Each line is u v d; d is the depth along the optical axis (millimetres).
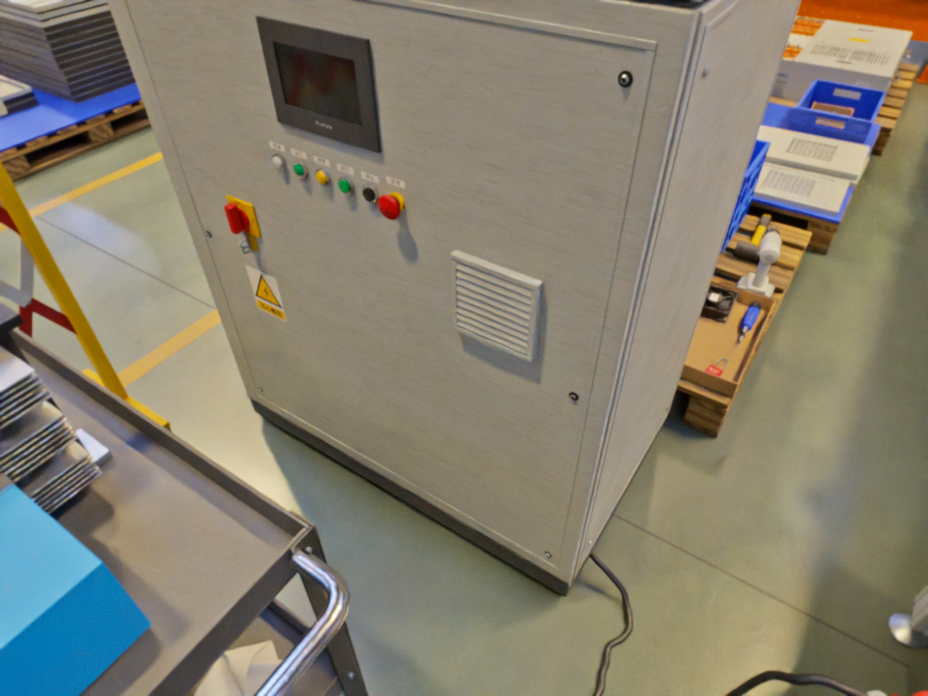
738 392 1864
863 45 3192
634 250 759
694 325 1427
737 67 794
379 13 770
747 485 1621
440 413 1220
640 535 1519
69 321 1557
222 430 1780
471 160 820
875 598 1397
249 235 1232
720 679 1276
